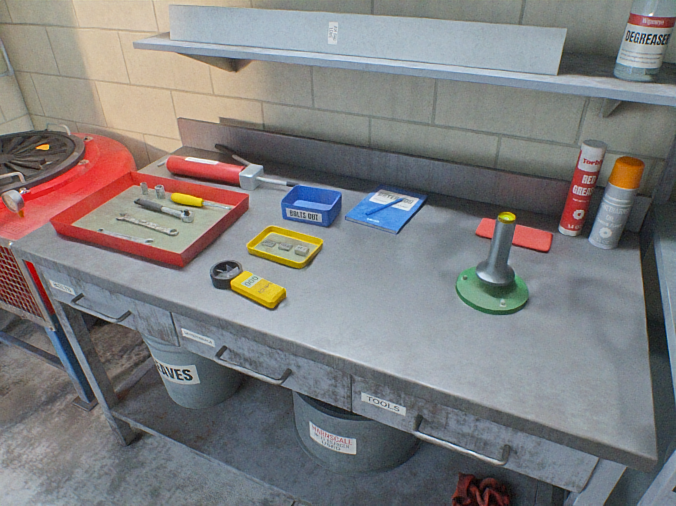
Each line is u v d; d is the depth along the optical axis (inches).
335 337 36.23
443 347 35.21
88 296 46.88
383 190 54.26
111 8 67.83
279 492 53.57
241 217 50.83
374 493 52.59
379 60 44.65
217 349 41.95
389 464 54.70
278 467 55.29
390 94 57.53
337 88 59.99
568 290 40.25
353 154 56.33
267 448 57.32
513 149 54.86
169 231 47.90
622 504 39.27
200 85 68.56
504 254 37.27
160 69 70.03
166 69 69.57
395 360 34.26
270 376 40.70
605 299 39.22
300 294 40.39
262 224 49.61
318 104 62.30
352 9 54.02
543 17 46.66
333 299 39.80
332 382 37.46
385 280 41.75
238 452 56.92
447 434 35.00
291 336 36.38
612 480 31.10
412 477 54.04
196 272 43.09
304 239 46.69
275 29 48.34
